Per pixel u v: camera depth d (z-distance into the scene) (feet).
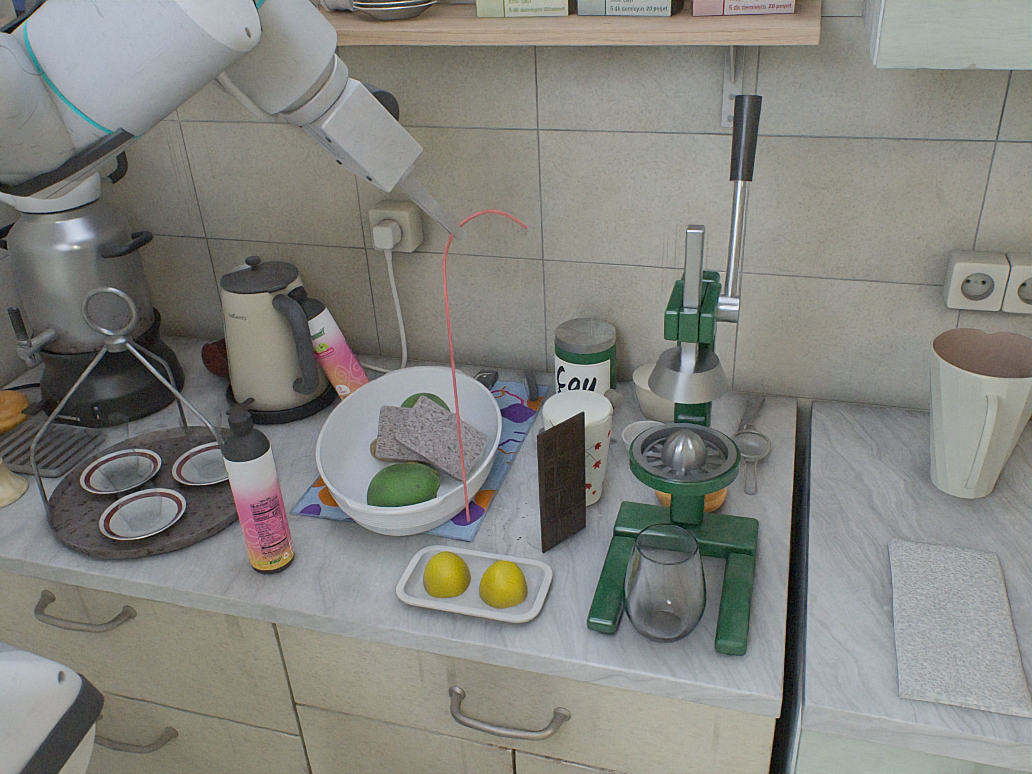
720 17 3.385
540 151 4.336
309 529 3.847
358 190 4.712
